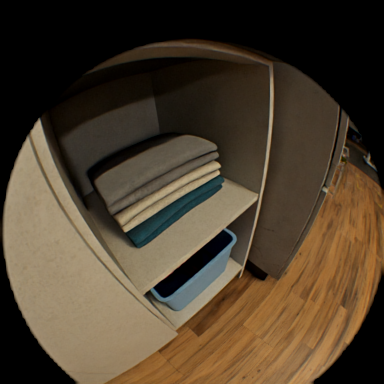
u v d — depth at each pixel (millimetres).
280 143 352
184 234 374
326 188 338
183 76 338
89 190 524
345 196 1147
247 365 531
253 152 372
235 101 307
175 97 418
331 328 539
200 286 595
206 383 494
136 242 327
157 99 474
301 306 663
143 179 281
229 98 311
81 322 185
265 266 694
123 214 298
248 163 405
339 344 459
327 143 251
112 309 224
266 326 637
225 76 269
